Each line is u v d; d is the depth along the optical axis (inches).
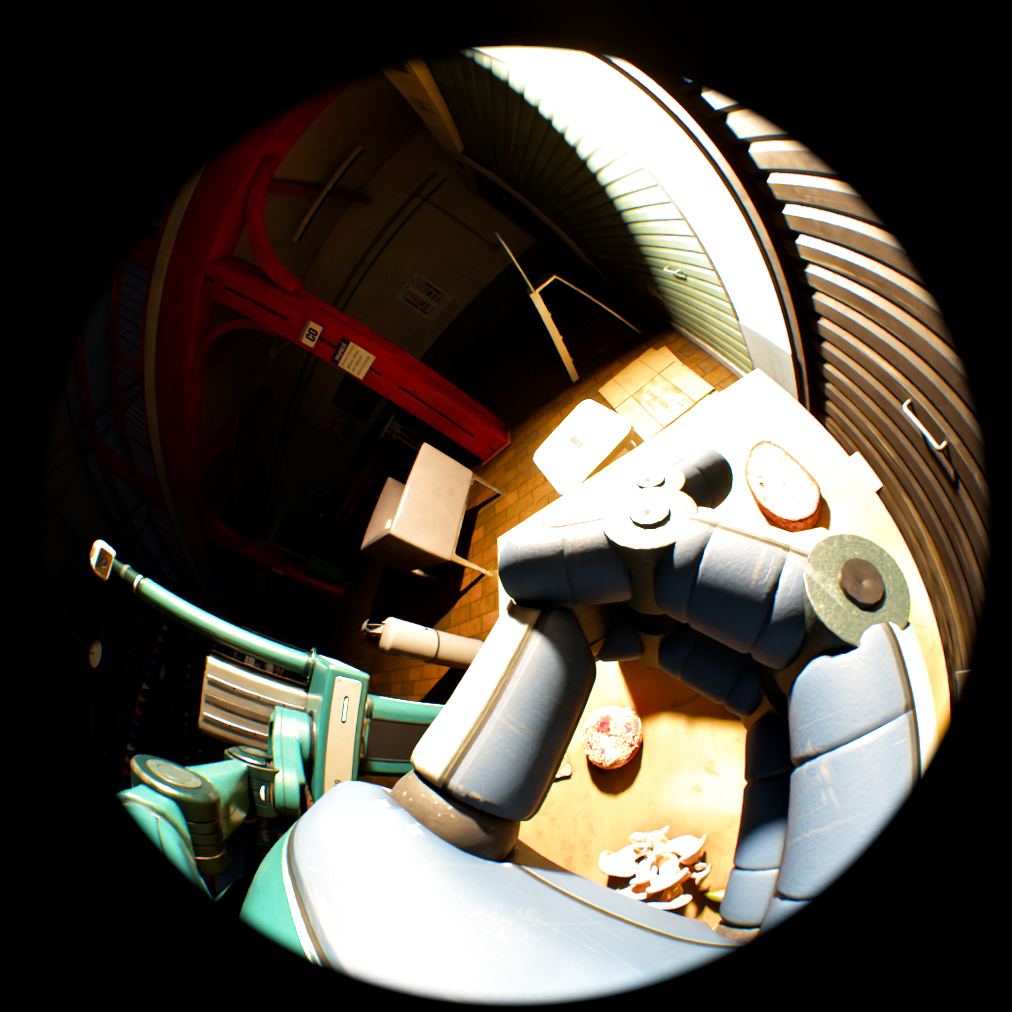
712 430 16.08
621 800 10.35
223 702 12.56
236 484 199.73
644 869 5.83
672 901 3.40
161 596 10.81
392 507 85.54
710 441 15.98
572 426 33.99
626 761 11.09
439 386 85.91
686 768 9.24
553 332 72.85
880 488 6.67
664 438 18.99
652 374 61.21
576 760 13.53
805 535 8.12
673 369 56.56
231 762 6.06
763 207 6.78
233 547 147.87
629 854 7.04
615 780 11.31
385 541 66.55
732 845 4.85
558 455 33.63
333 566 186.37
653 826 8.27
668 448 18.43
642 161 11.37
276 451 235.78
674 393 54.08
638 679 13.71
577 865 8.89
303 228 62.17
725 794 7.03
